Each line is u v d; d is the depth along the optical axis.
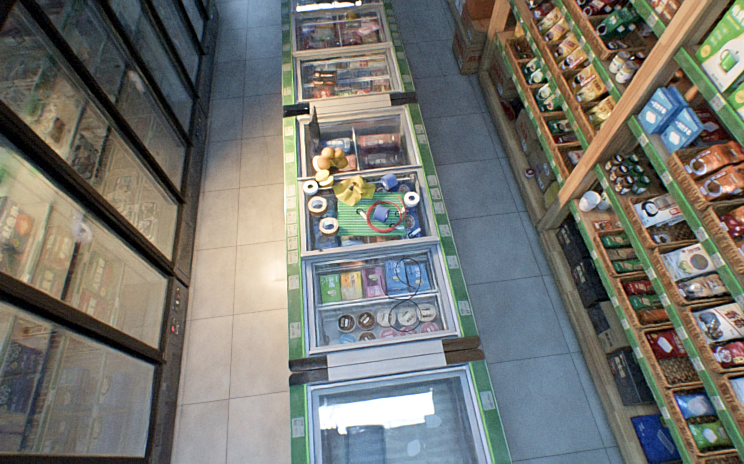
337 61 3.335
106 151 2.792
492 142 3.803
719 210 1.787
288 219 2.453
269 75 4.359
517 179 3.543
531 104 3.270
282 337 2.928
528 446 2.541
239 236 3.362
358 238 2.561
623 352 2.495
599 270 2.576
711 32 1.822
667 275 2.025
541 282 3.089
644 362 2.258
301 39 3.735
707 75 1.679
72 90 2.258
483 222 3.368
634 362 2.464
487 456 1.810
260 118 4.039
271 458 2.545
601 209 2.756
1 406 1.654
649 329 2.268
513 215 3.395
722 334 1.861
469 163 3.685
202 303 3.074
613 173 2.347
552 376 2.746
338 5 4.064
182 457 2.560
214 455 2.561
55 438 1.905
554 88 2.849
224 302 3.074
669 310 2.027
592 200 2.729
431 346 2.038
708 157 1.847
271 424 2.642
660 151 1.995
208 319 3.010
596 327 2.737
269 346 2.898
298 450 1.829
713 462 2.002
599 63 2.334
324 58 3.539
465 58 4.110
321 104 2.925
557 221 3.070
